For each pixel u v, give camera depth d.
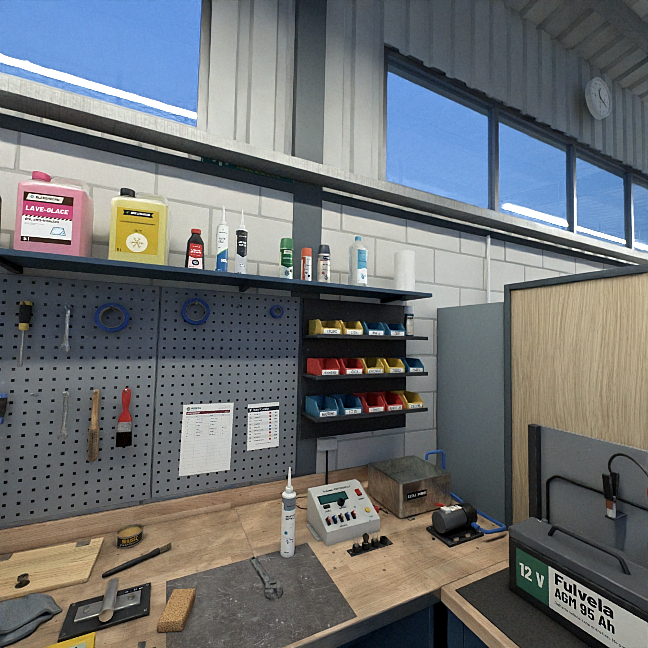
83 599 0.942
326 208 1.745
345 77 1.910
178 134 1.325
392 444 1.876
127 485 1.293
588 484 1.072
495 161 2.462
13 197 1.188
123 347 1.303
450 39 2.300
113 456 1.276
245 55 1.654
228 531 1.284
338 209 1.777
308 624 0.875
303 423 1.628
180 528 1.297
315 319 1.677
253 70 1.647
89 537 1.228
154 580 1.020
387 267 1.905
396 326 1.784
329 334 1.511
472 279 2.211
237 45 1.624
